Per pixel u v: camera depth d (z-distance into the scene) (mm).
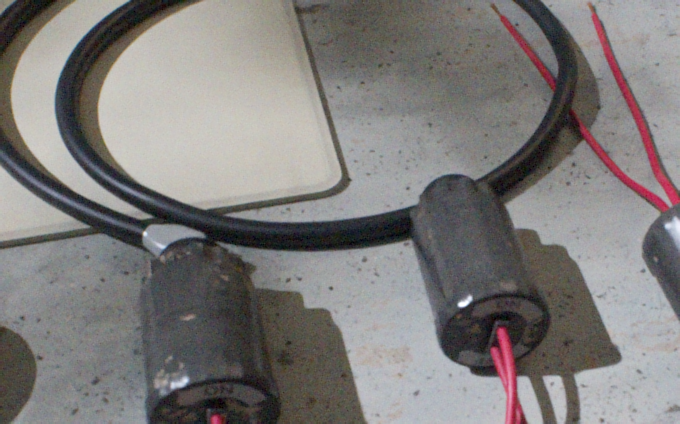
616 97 349
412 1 388
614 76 355
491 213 257
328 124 329
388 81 349
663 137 334
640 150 329
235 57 349
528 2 379
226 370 215
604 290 282
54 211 289
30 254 280
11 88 329
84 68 331
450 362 260
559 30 363
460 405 250
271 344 261
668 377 260
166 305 228
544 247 293
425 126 332
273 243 283
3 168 294
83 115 321
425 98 343
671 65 366
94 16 363
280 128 322
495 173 304
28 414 241
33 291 270
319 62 355
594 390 256
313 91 337
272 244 284
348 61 356
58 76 336
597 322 273
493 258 244
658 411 252
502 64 360
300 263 283
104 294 270
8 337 258
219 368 215
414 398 251
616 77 353
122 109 325
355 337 264
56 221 286
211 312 227
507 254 247
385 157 319
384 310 272
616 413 251
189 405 217
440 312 242
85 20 361
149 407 215
